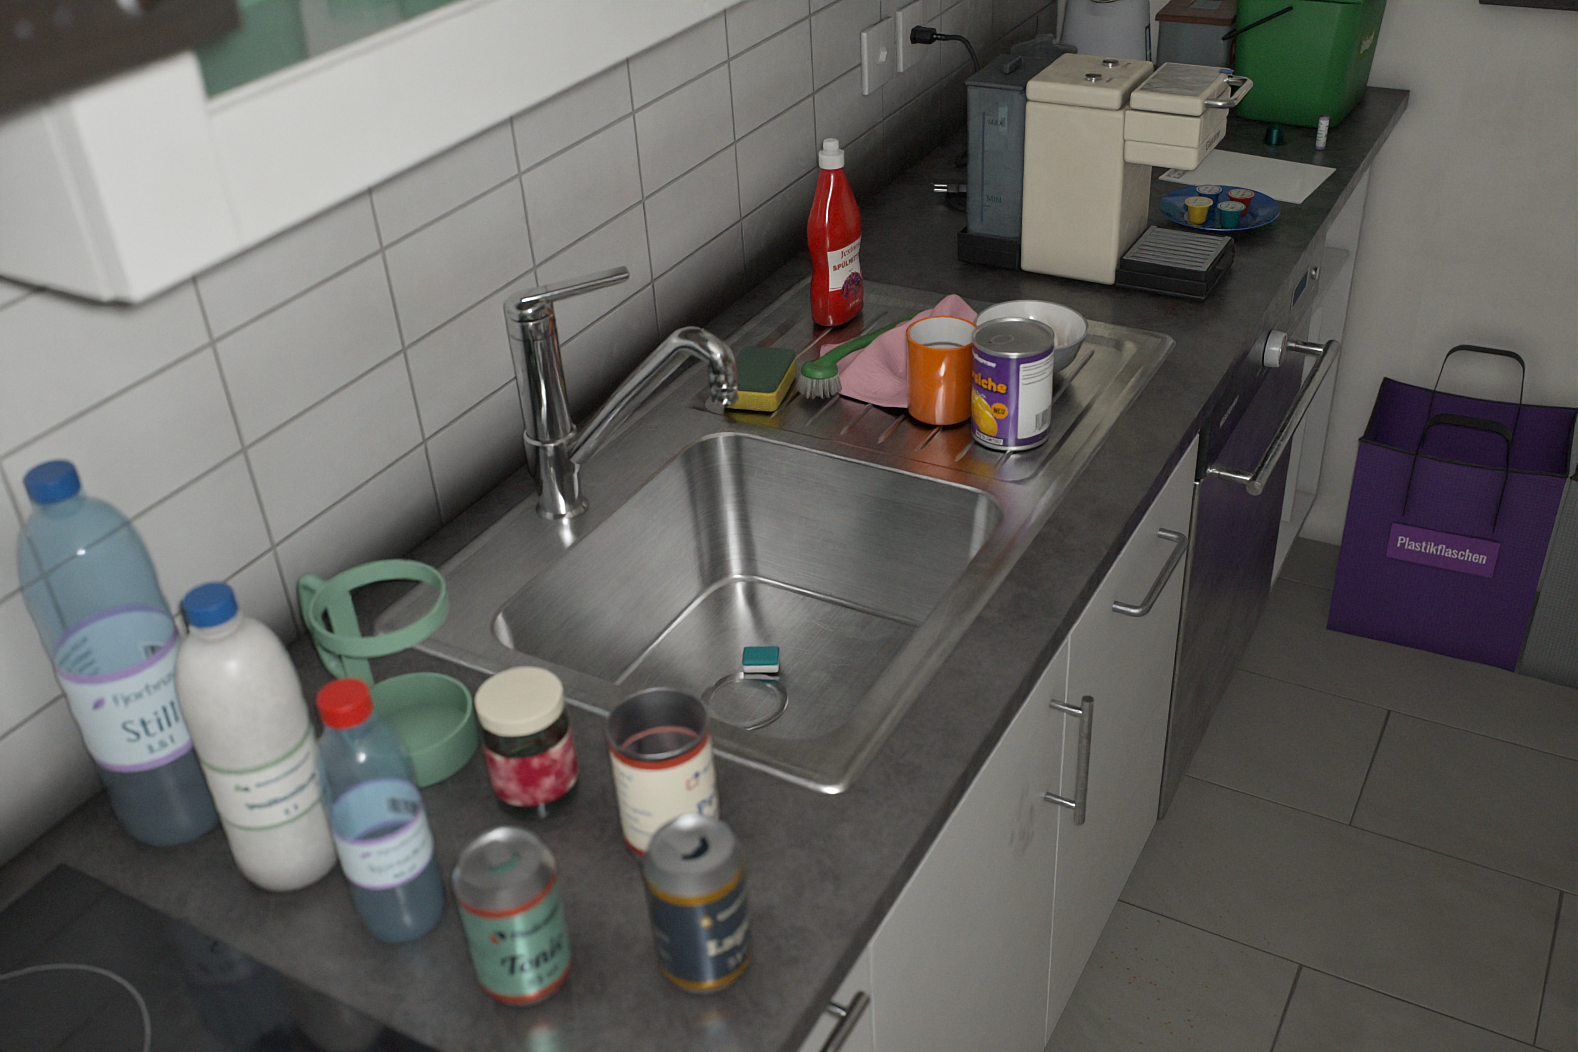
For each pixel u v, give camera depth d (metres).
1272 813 2.357
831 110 2.025
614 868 1.112
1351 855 2.275
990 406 1.561
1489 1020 2.017
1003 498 1.497
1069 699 1.584
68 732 1.171
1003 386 1.540
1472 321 2.597
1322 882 2.234
